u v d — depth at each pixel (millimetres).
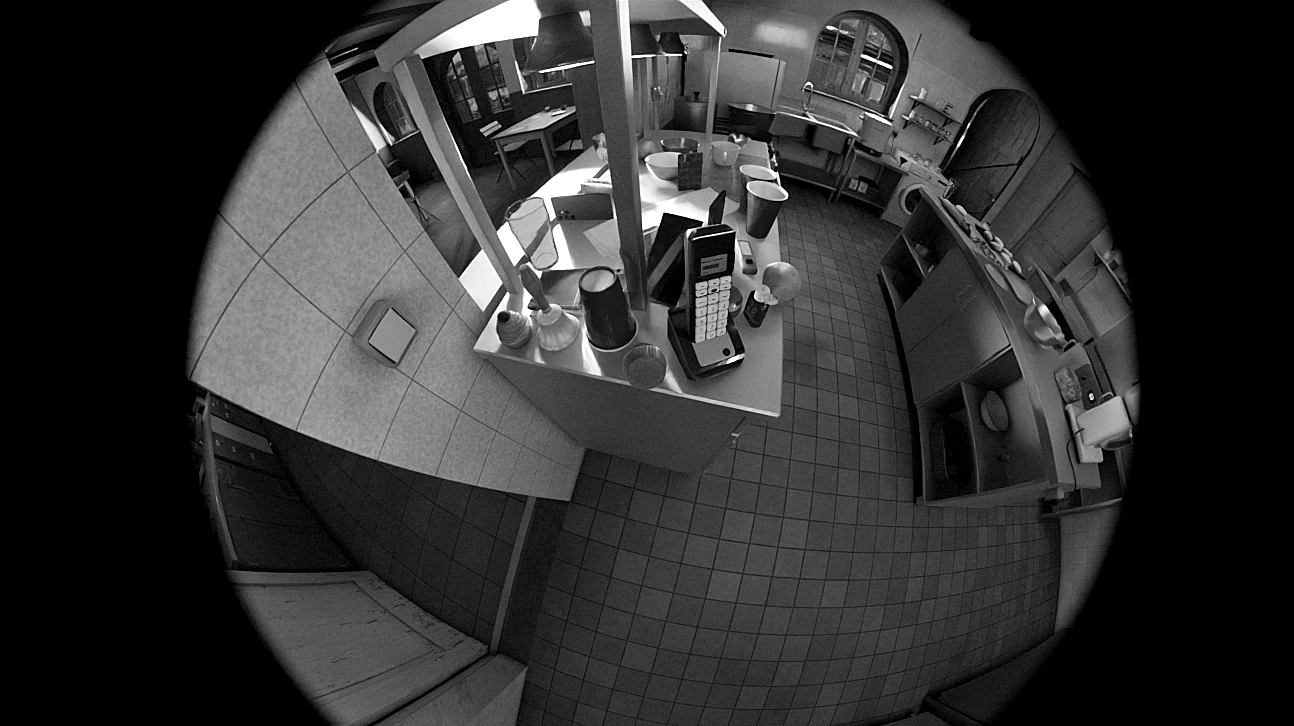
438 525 1143
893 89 1455
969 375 910
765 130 1286
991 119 860
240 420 887
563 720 713
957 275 984
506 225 652
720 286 336
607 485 1281
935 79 1012
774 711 726
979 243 870
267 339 116
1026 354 557
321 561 679
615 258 558
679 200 661
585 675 851
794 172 2443
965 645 662
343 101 92
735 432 556
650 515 1219
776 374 435
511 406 681
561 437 1041
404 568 1003
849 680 752
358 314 238
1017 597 681
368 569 952
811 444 1347
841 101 1759
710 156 840
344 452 1283
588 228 618
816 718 668
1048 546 757
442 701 413
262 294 100
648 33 329
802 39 1311
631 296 462
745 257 536
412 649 582
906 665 719
